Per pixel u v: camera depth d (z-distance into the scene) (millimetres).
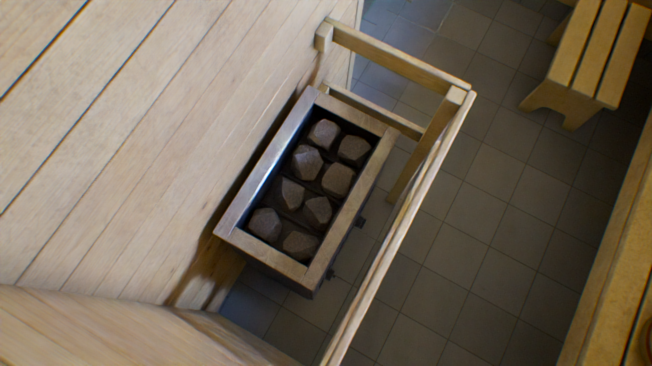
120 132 546
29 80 392
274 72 924
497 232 1778
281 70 957
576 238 1776
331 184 1049
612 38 1710
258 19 738
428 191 1825
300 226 1064
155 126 611
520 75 1999
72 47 417
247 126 935
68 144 475
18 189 443
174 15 531
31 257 511
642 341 1103
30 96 401
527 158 1877
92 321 541
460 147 1887
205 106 717
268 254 967
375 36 2049
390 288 1704
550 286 1717
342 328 1100
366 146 1079
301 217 1071
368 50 1053
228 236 981
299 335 1646
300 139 1133
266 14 755
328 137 1075
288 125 1062
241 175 1059
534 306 1693
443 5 2108
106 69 472
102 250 646
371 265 1150
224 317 1534
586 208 1815
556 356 1641
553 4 2026
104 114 503
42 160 453
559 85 1656
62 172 488
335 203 1083
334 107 1079
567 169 1865
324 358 1078
